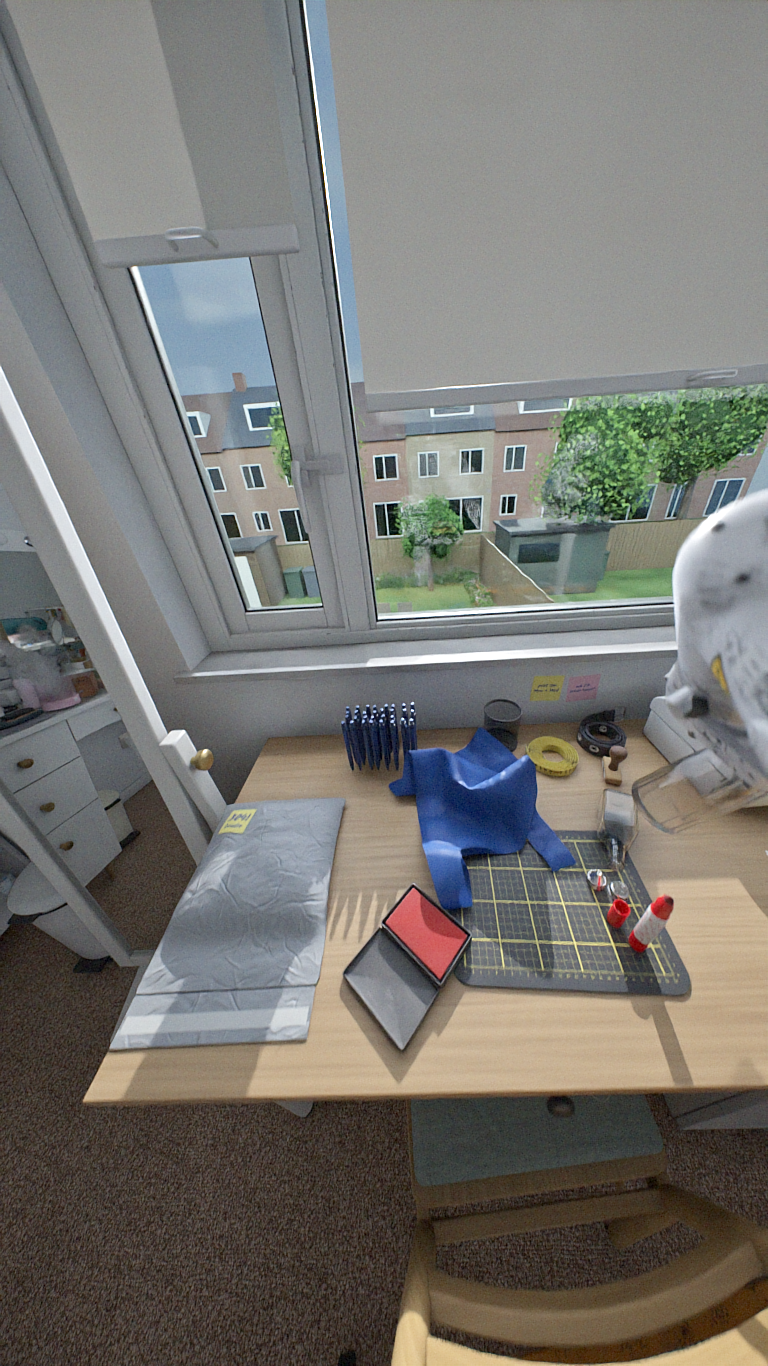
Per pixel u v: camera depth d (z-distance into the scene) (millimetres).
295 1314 623
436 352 524
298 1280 649
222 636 867
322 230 511
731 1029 386
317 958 463
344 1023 409
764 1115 628
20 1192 749
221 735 918
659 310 502
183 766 615
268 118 410
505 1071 370
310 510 725
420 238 462
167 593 745
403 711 694
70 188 493
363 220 453
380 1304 626
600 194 443
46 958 1120
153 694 842
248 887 508
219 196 441
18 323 487
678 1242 658
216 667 811
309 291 540
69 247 513
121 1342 612
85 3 370
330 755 795
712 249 470
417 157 426
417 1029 401
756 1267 328
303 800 648
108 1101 369
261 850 550
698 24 380
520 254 471
